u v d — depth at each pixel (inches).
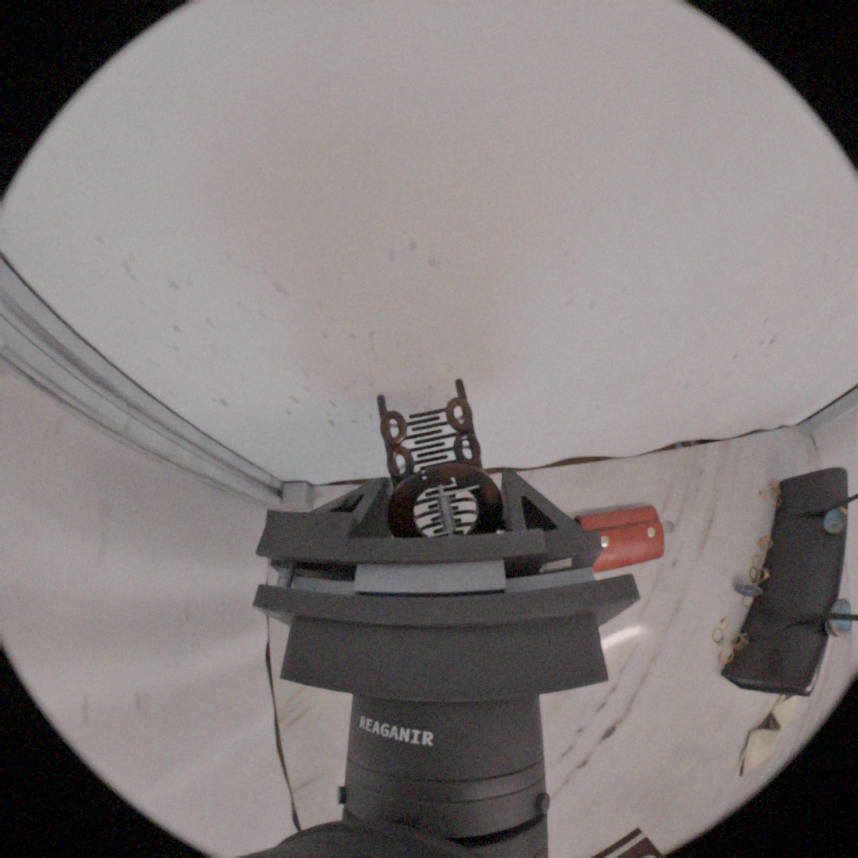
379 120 1.99
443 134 2.17
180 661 5.17
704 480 12.68
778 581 8.11
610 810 5.13
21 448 2.26
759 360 5.84
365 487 4.76
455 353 5.58
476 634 2.31
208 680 6.03
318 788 6.52
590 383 7.05
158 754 2.64
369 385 6.53
